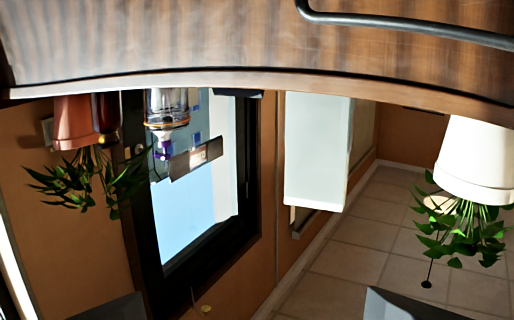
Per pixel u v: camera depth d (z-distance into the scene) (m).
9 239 0.913
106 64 0.593
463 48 0.388
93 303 1.311
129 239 1.422
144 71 0.572
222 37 0.498
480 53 0.382
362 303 3.012
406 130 5.566
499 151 0.499
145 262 1.593
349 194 4.679
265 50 0.487
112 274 1.389
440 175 0.573
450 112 0.425
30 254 0.996
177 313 1.840
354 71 0.458
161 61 0.552
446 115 5.206
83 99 0.798
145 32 0.536
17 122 0.849
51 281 1.098
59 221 1.092
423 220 4.299
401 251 3.699
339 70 0.464
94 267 1.289
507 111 0.393
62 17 0.580
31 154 0.924
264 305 2.883
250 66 0.506
